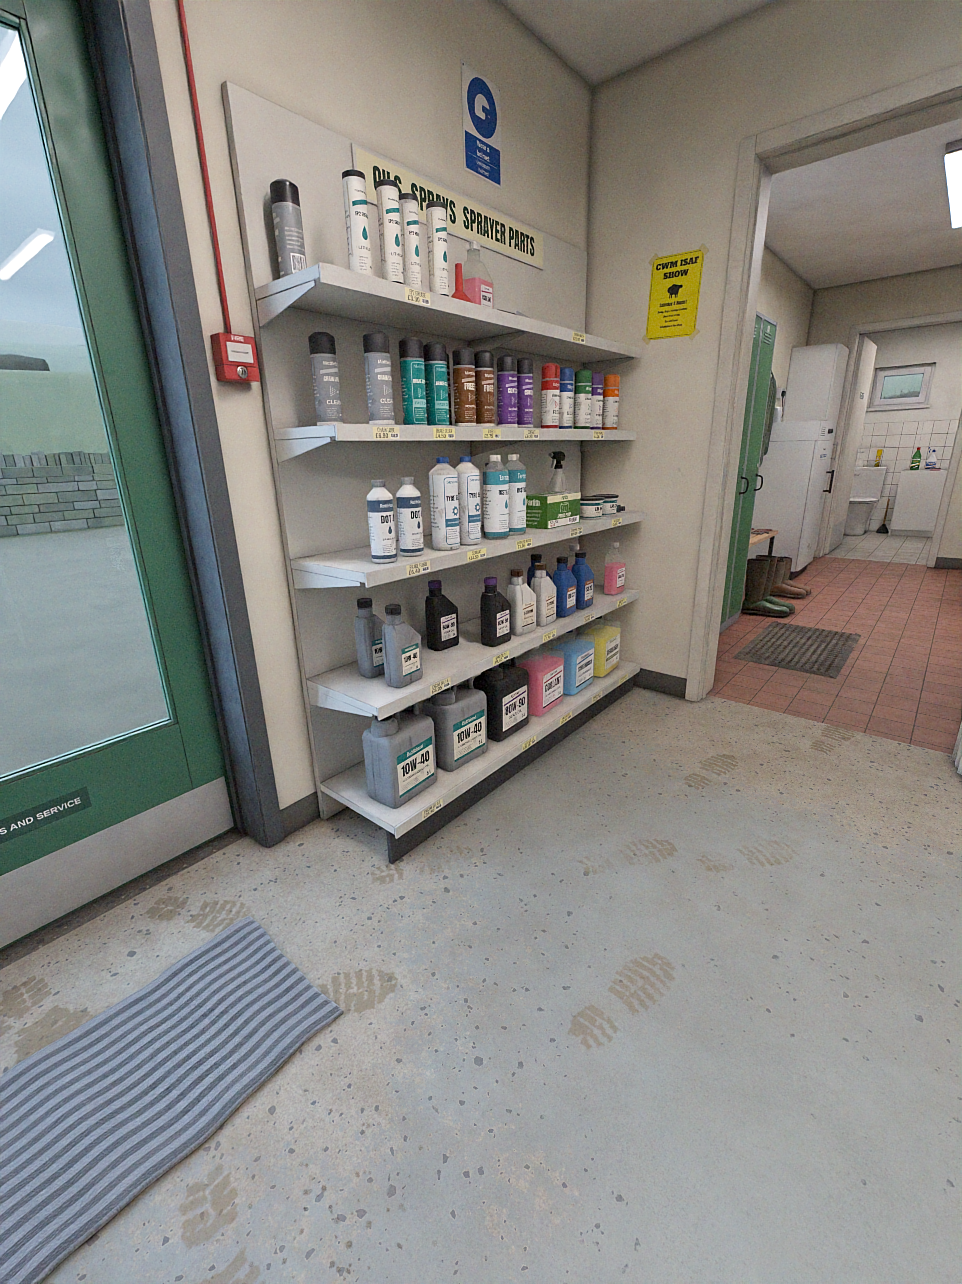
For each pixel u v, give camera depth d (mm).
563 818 1802
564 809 1847
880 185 3143
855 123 1766
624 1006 1190
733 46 1910
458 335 1822
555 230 2212
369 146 1539
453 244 1793
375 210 1558
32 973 1304
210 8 1199
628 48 2012
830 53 1760
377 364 1385
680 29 1927
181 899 1512
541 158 2074
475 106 1792
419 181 1642
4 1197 902
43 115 1147
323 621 1677
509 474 1820
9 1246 845
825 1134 961
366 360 1391
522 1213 871
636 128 2161
